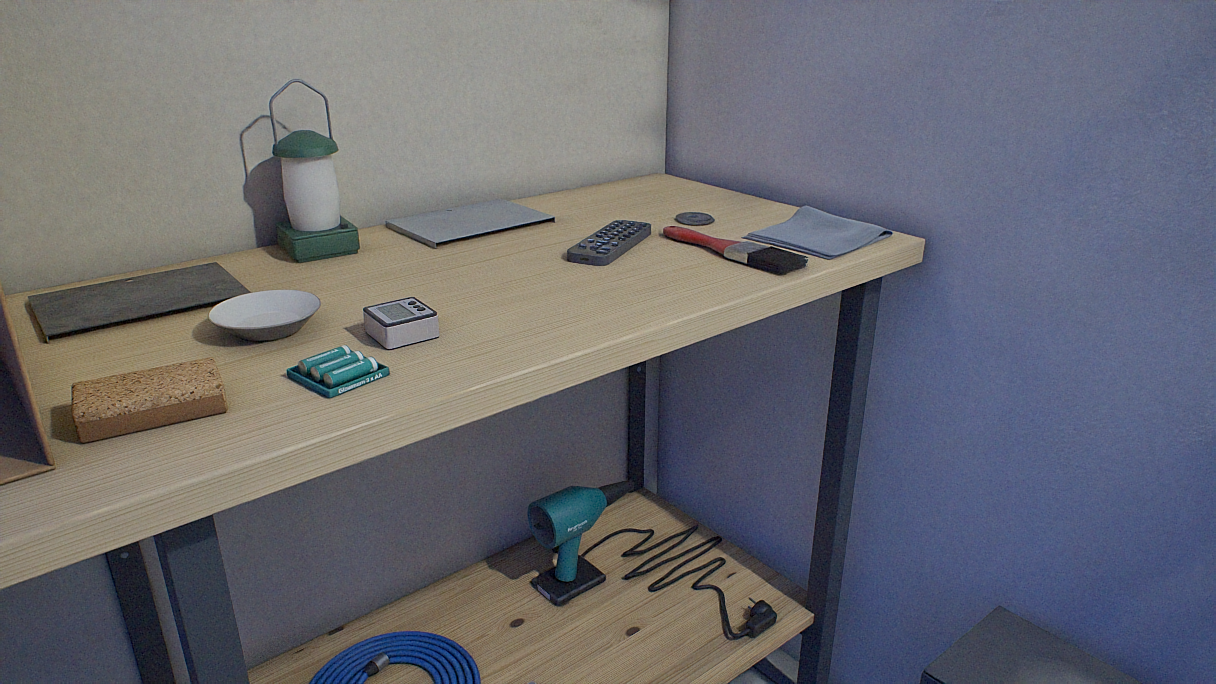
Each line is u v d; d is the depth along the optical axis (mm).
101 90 994
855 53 1237
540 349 855
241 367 815
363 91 1191
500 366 819
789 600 1504
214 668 743
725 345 1600
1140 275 1023
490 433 1528
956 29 1116
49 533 585
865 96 1243
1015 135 1093
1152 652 1129
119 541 617
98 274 1051
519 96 1352
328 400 754
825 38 1269
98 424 683
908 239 1201
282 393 766
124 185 1039
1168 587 1091
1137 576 1118
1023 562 1240
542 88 1375
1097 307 1070
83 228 1026
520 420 1564
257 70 1095
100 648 1198
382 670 1353
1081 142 1035
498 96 1328
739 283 1033
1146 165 988
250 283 1030
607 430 1721
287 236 1101
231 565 1286
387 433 734
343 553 1408
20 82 944
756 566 1589
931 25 1140
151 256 1083
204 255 1124
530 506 1467
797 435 1518
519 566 1587
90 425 681
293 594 1371
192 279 1014
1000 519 1251
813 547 1432
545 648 1397
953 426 1271
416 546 1501
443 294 997
